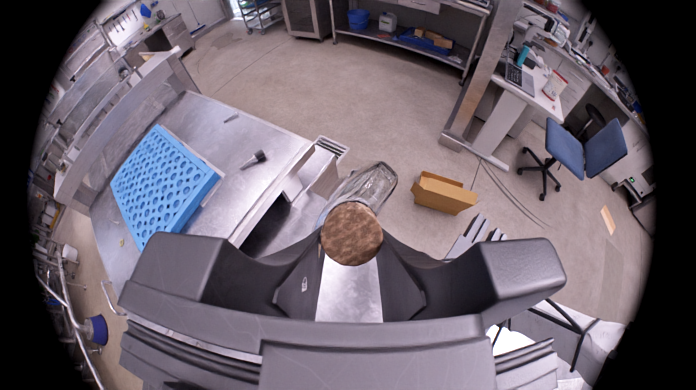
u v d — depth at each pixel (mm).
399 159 1631
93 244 1499
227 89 2227
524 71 1021
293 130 1823
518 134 1580
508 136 1691
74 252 1406
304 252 88
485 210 1416
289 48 2520
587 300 988
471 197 1118
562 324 143
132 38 2136
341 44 2460
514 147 1636
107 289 1286
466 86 1804
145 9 1936
